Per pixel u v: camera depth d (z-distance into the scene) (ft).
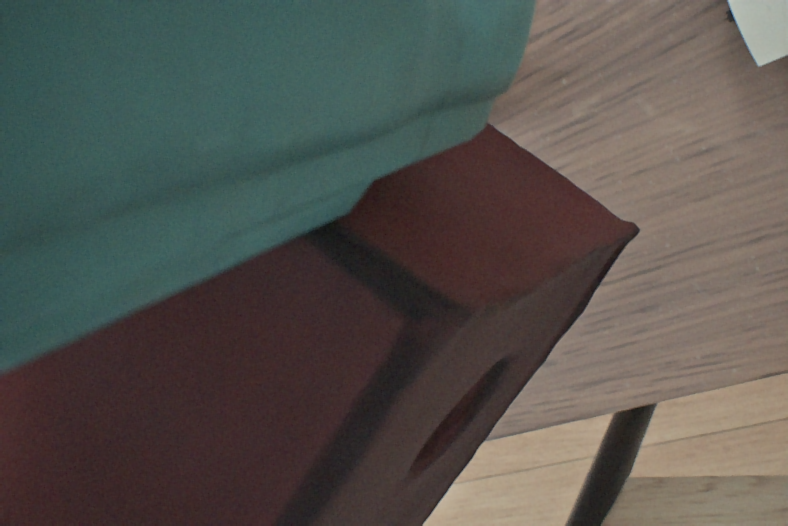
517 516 4.881
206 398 0.185
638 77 1.080
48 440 0.206
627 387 1.267
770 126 1.025
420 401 0.183
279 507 0.181
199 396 0.185
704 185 1.092
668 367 1.220
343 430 0.173
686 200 1.112
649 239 1.158
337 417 0.173
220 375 0.183
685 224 1.125
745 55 1.008
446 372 0.186
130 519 0.198
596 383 1.292
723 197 1.086
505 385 0.288
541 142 1.181
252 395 0.180
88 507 0.203
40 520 0.211
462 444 0.297
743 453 4.008
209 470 0.187
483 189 0.250
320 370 0.172
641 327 1.217
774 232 1.072
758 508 1.402
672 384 1.228
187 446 0.189
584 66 1.109
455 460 0.310
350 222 0.180
